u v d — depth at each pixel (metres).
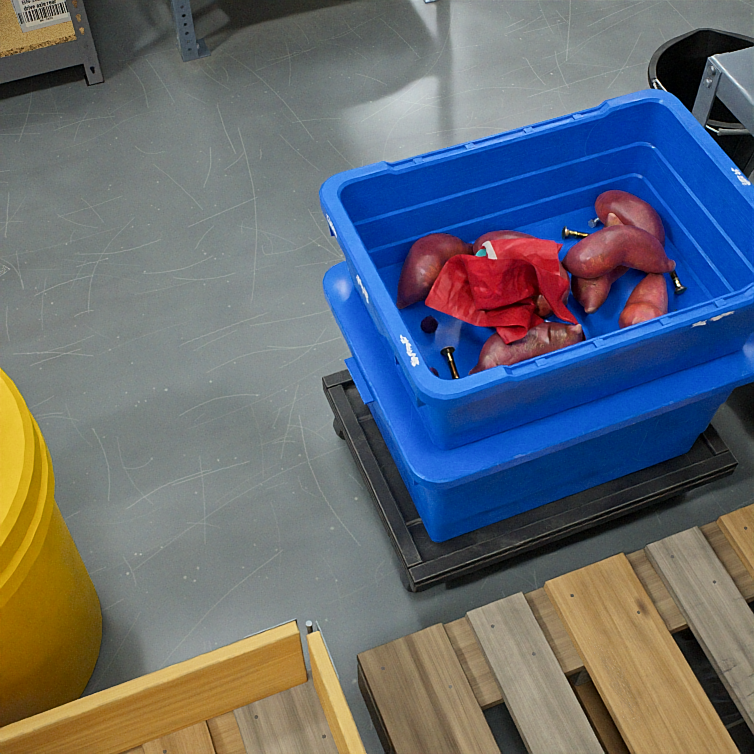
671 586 1.690
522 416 1.498
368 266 1.440
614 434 1.635
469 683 1.599
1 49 2.511
